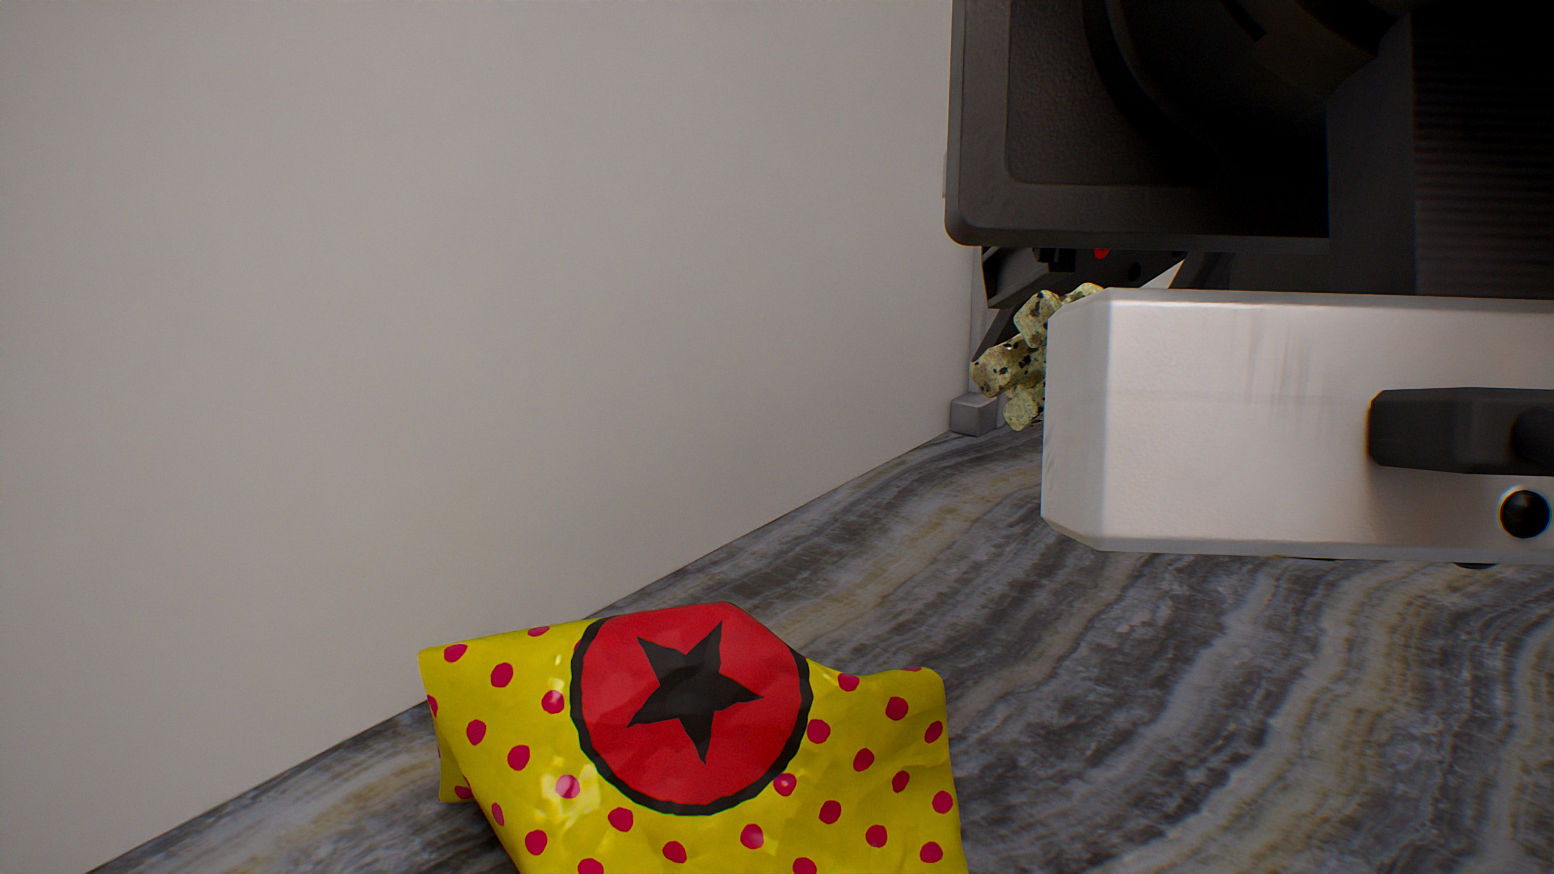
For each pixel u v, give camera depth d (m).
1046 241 0.203
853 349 0.909
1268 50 0.153
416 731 0.635
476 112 0.616
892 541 0.837
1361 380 0.121
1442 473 0.121
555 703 0.515
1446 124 0.129
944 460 0.977
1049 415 0.142
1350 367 0.121
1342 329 0.121
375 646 0.630
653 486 0.769
